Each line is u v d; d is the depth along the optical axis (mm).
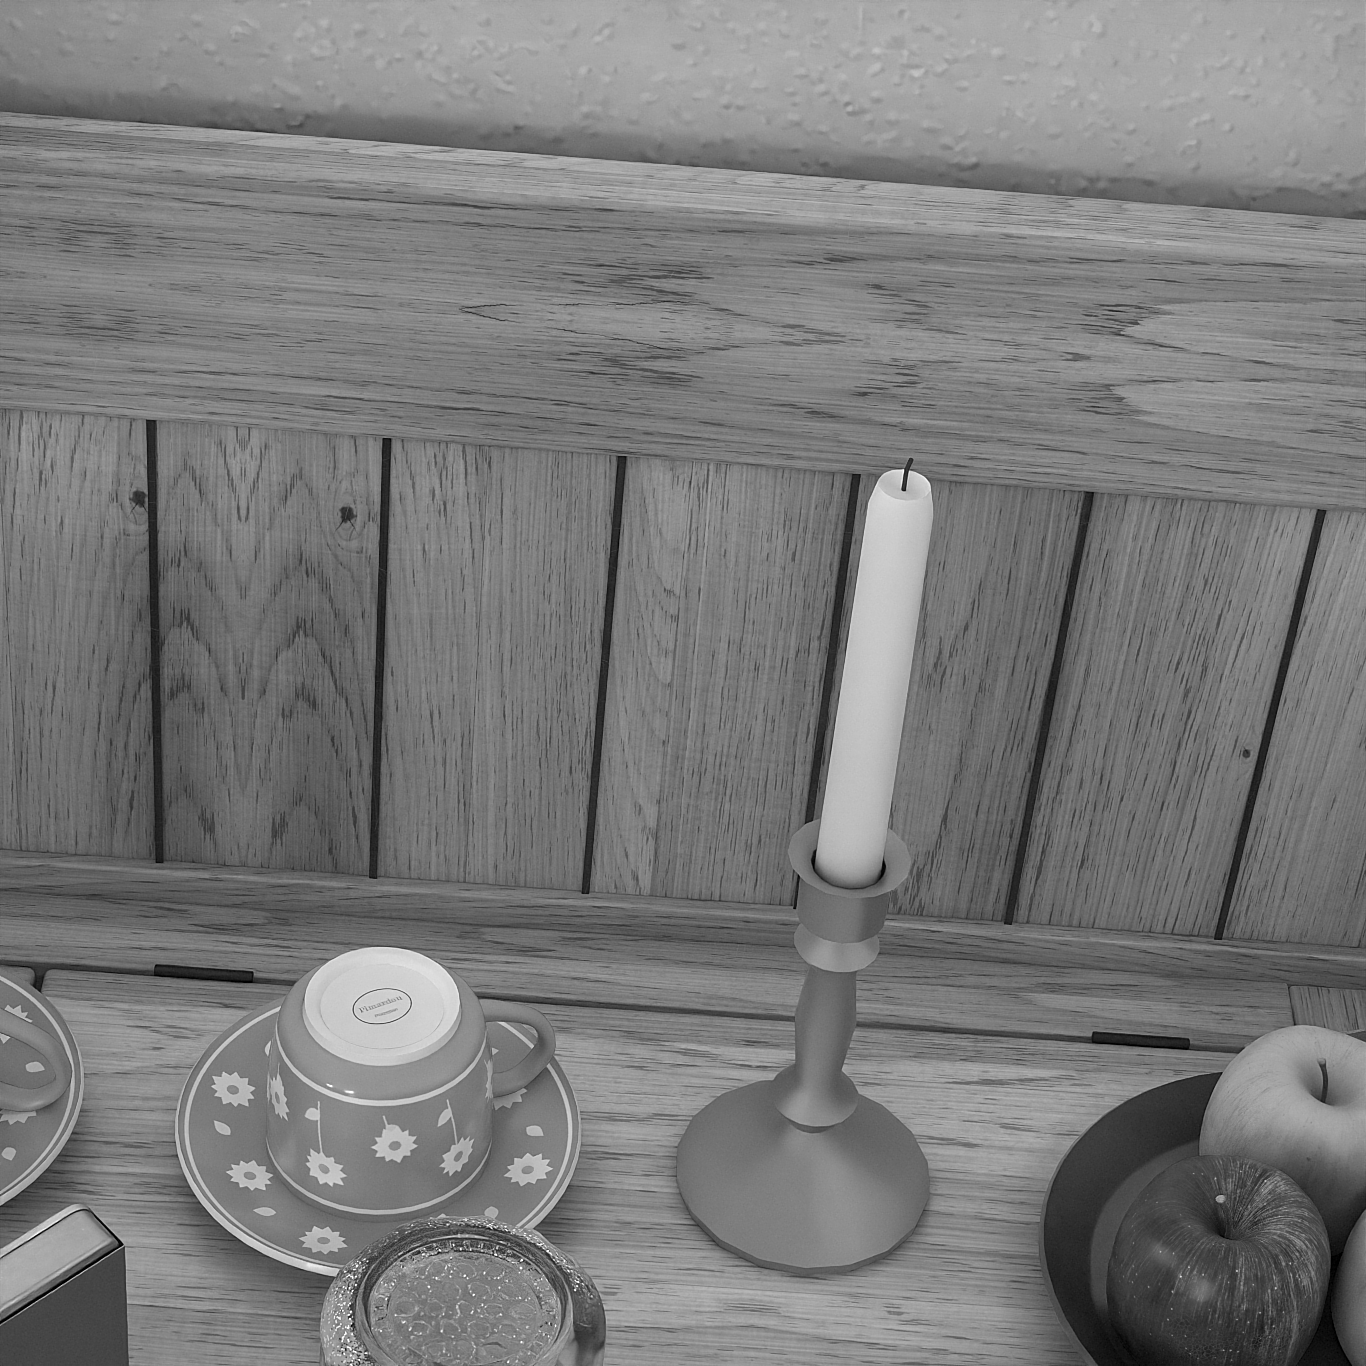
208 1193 1221
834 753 1143
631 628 1691
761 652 1698
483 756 1744
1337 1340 1227
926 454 1612
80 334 1580
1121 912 1802
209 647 1704
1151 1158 1287
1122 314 1562
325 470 1635
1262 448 1606
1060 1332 1229
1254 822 1761
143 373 1593
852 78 1564
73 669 1715
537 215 1536
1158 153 1585
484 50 1559
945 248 1542
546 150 1590
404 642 1699
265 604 1686
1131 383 1585
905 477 1075
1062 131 1578
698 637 1693
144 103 1580
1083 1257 1244
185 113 1582
